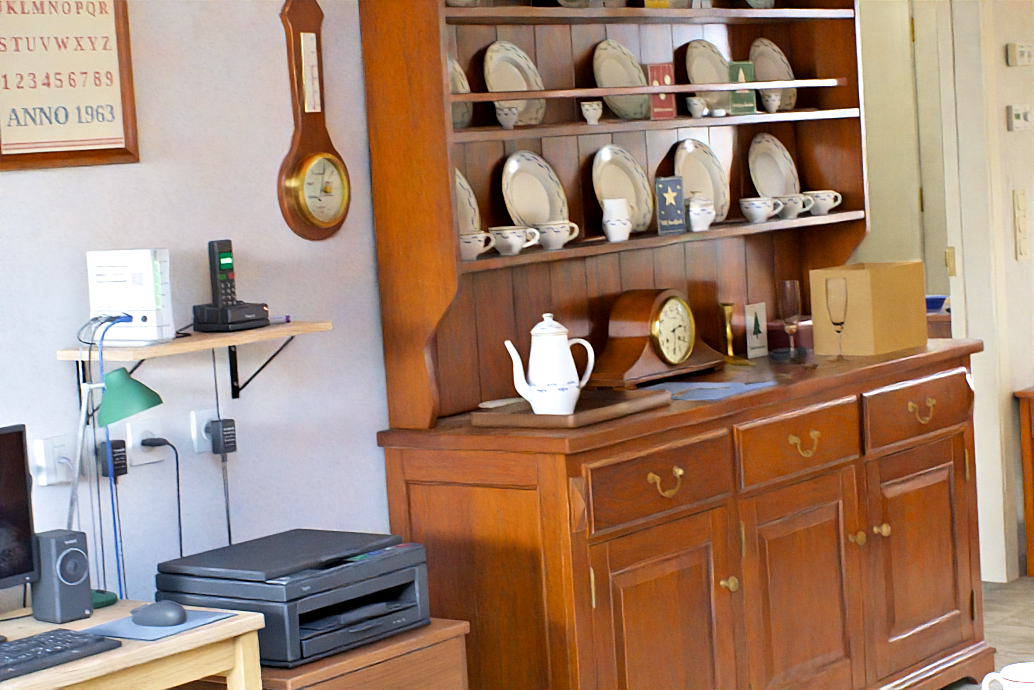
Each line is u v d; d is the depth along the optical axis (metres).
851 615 5.623
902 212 10.703
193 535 4.578
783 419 5.344
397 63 4.885
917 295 6.024
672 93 5.609
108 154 4.377
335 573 4.191
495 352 5.283
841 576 5.597
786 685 5.389
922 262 6.041
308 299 4.839
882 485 5.742
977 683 6.116
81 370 4.227
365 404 4.980
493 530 4.846
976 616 6.146
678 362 5.597
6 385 4.208
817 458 5.465
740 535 5.227
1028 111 7.446
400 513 4.988
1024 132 7.512
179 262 4.547
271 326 4.512
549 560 4.756
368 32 4.924
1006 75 7.408
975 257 7.349
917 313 6.024
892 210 10.733
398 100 4.894
